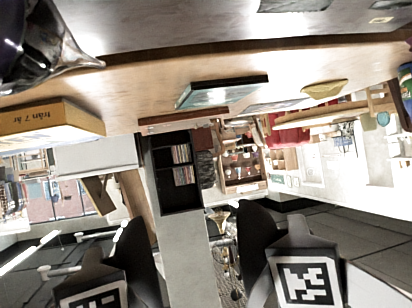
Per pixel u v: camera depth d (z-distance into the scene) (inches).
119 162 84.25
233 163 322.38
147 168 92.45
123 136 84.64
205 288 94.26
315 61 19.19
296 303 3.39
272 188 478.90
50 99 17.39
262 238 4.14
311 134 296.81
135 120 32.77
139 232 4.22
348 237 296.63
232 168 322.04
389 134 204.34
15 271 326.71
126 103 23.02
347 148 273.67
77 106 20.49
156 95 22.10
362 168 255.68
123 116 28.76
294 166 378.67
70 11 9.00
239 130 229.84
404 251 233.95
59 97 17.46
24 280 310.77
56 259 382.53
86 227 469.68
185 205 92.82
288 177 412.61
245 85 20.83
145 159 92.43
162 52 14.80
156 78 17.49
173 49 14.90
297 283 3.32
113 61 14.39
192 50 15.06
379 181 259.97
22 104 17.21
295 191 398.35
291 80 24.48
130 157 84.80
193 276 93.75
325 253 3.07
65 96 17.57
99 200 87.77
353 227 324.55
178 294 92.77
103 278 3.18
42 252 429.07
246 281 3.98
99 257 3.91
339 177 293.69
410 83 22.99
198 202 92.88
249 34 13.91
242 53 15.58
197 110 32.99
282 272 3.37
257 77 20.90
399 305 2.26
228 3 10.47
